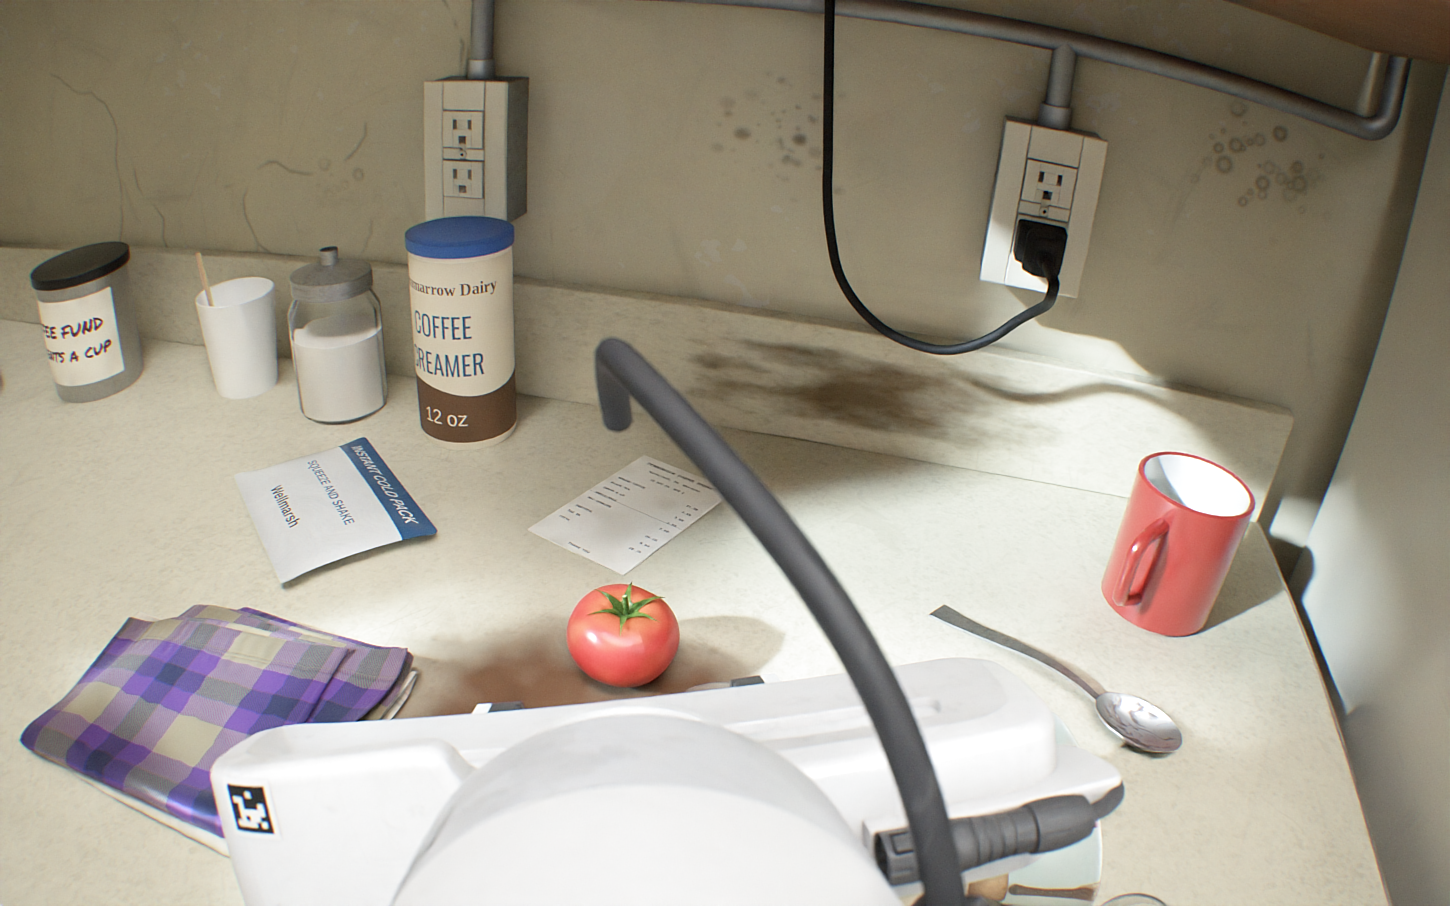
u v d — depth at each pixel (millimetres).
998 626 560
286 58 677
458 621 524
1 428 658
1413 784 418
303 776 163
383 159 712
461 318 632
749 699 229
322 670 451
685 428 129
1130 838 418
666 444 722
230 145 729
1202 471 573
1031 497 698
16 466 609
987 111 605
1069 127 581
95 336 687
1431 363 480
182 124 725
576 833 96
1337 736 479
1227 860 402
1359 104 526
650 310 713
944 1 571
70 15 680
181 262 779
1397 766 442
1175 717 495
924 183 642
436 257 605
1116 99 578
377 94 683
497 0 627
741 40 614
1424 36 318
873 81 611
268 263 761
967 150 623
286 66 681
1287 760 463
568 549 593
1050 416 689
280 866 162
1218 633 565
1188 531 517
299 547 543
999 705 198
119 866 335
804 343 702
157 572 525
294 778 163
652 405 133
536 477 665
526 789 115
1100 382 666
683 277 717
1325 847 403
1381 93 505
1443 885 360
